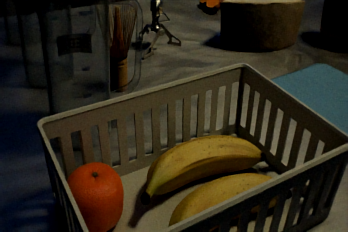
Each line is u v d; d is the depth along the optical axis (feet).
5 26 2.831
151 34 2.813
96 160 1.716
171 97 1.645
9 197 1.526
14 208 1.483
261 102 1.726
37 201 1.515
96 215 1.310
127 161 1.615
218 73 1.739
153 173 1.456
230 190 1.401
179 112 2.036
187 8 3.263
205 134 1.791
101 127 1.515
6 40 2.646
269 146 1.709
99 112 1.495
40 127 1.356
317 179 1.332
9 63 2.390
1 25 2.842
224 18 2.599
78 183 1.329
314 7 3.398
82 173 1.360
